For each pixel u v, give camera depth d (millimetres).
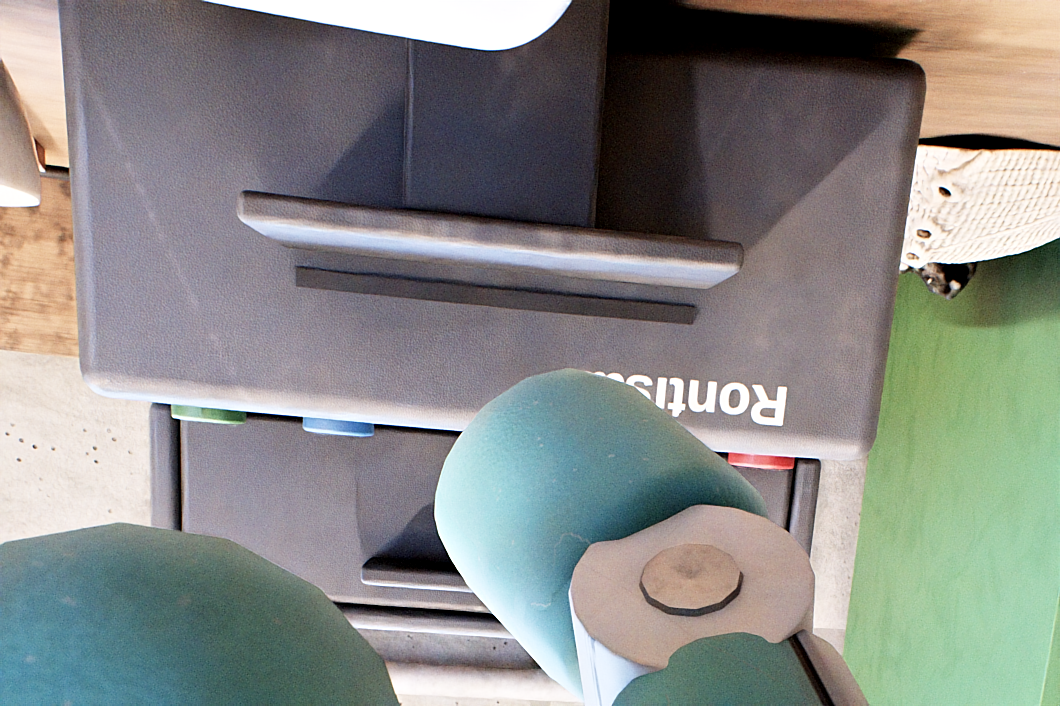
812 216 316
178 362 314
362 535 385
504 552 96
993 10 299
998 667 563
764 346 322
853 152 314
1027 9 298
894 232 319
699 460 94
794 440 328
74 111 302
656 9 313
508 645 828
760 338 322
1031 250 564
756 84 309
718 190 314
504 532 96
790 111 311
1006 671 555
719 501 94
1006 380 578
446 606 392
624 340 320
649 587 86
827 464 829
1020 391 562
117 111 302
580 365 320
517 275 315
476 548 99
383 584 372
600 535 90
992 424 590
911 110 313
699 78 308
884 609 726
